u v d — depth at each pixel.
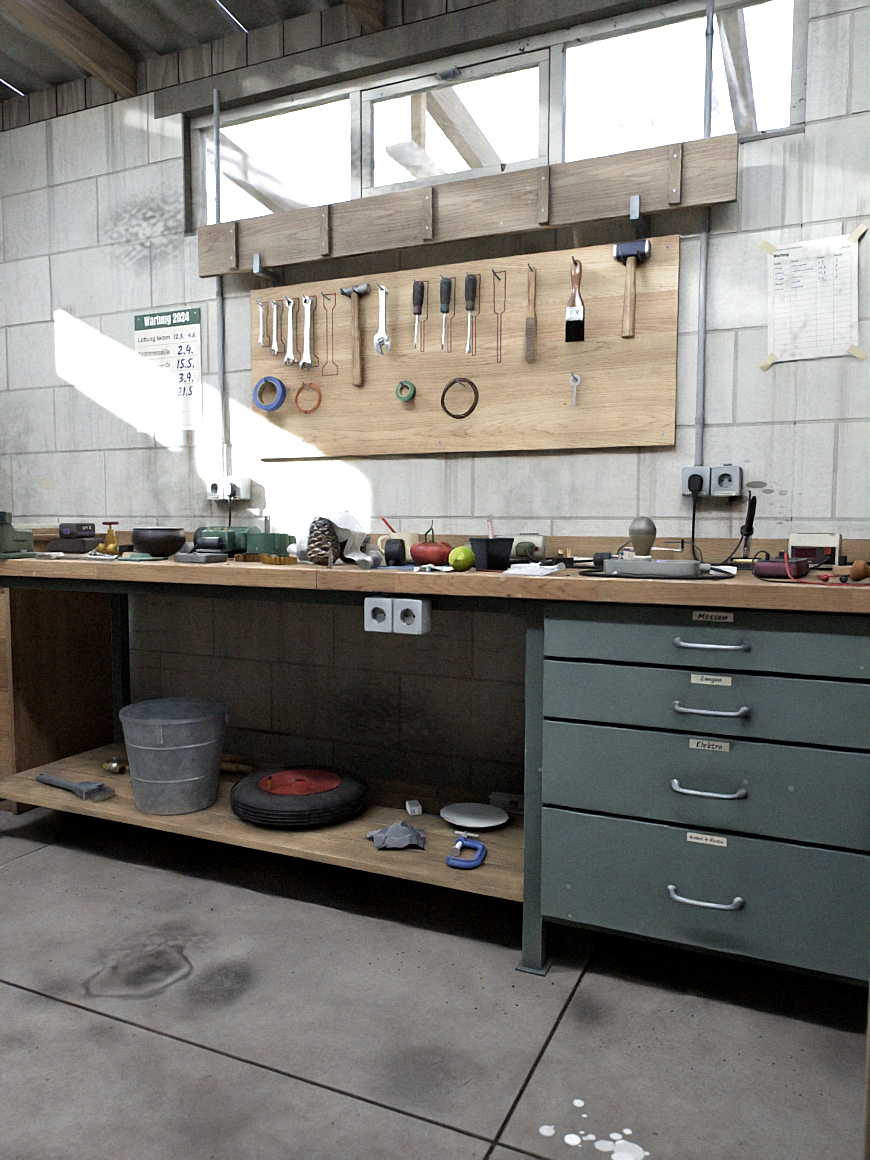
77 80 3.130
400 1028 1.666
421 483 2.661
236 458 2.951
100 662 3.153
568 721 1.802
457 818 2.313
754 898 1.654
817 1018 1.705
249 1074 1.528
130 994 1.782
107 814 2.386
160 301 3.038
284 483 2.875
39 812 2.877
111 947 1.976
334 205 2.601
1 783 2.639
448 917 2.129
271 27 2.777
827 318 2.155
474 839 2.191
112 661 3.100
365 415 2.699
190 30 2.851
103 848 2.565
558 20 2.391
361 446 2.712
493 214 2.394
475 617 2.617
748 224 2.222
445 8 2.526
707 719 1.668
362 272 2.700
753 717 1.632
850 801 1.571
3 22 2.923
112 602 3.080
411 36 2.570
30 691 2.876
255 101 2.863
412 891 2.277
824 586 1.539
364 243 2.567
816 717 1.586
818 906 1.606
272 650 2.941
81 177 3.155
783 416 2.218
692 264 2.284
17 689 2.829
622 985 1.823
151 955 1.941
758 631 1.618
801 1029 1.668
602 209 2.268
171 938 2.019
